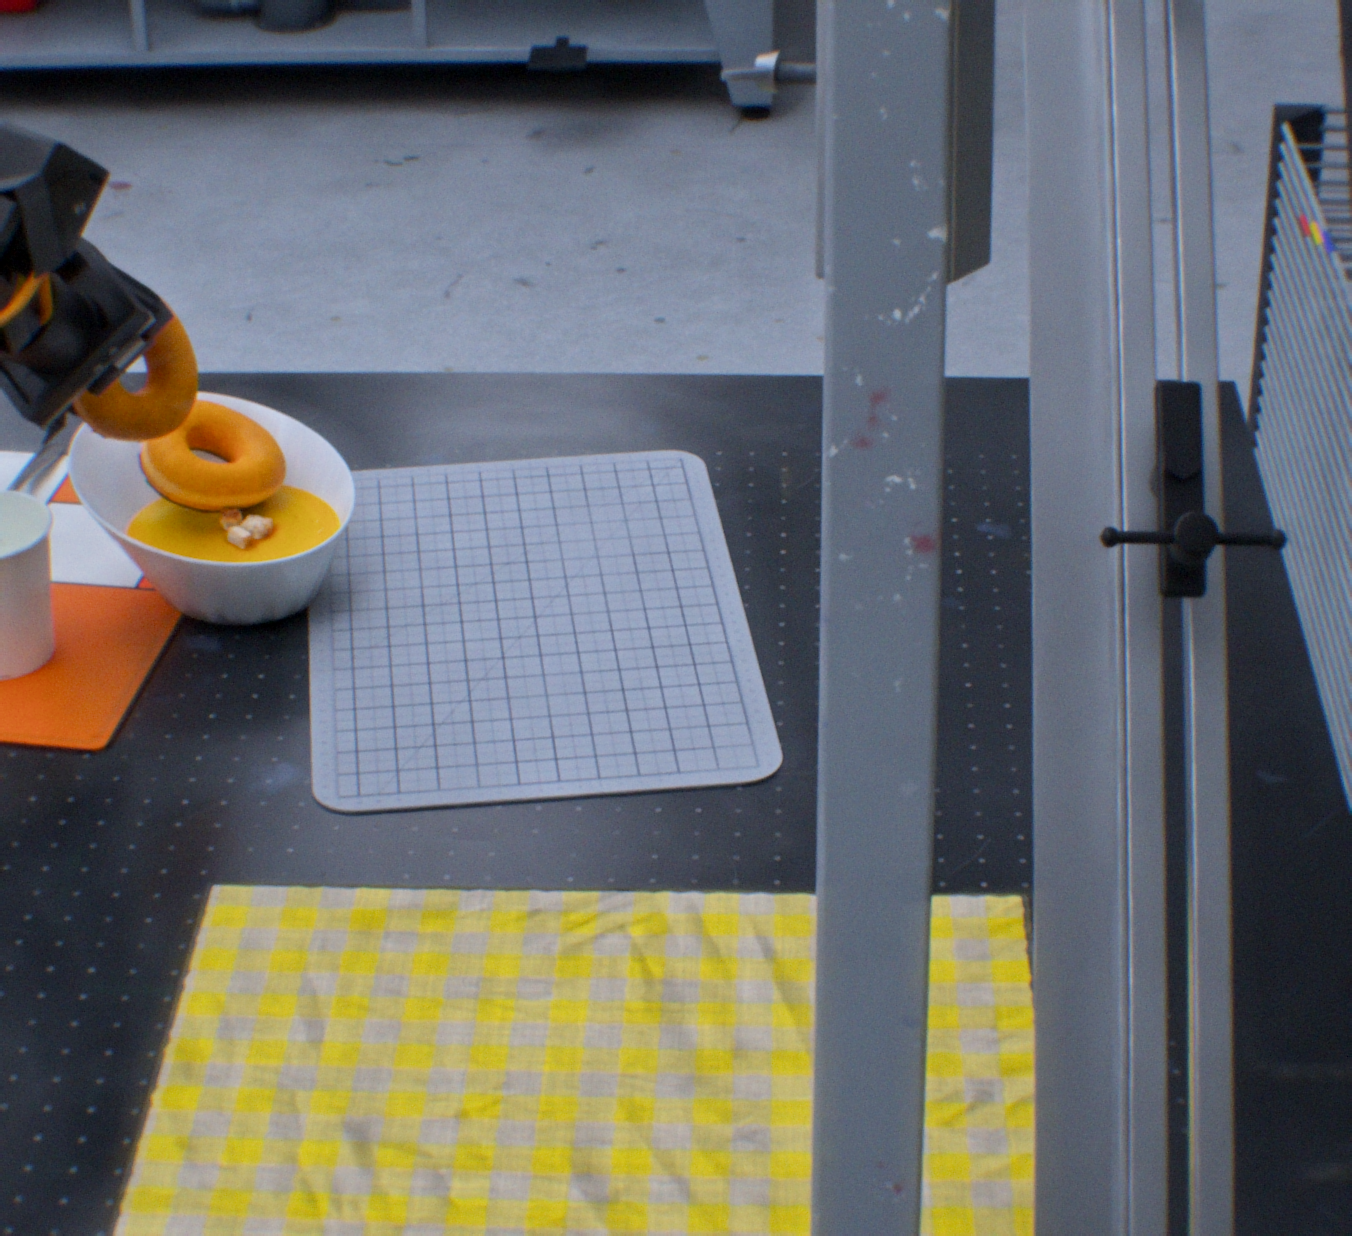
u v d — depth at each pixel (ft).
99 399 6.261
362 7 17.688
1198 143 4.659
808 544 7.012
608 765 6.213
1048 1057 4.437
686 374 7.790
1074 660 4.578
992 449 7.410
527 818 6.066
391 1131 5.234
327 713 6.400
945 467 7.331
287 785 6.179
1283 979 5.565
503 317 14.888
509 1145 5.199
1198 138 4.661
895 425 3.217
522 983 5.595
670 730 6.324
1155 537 4.270
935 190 3.143
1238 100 17.386
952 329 14.701
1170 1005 5.507
